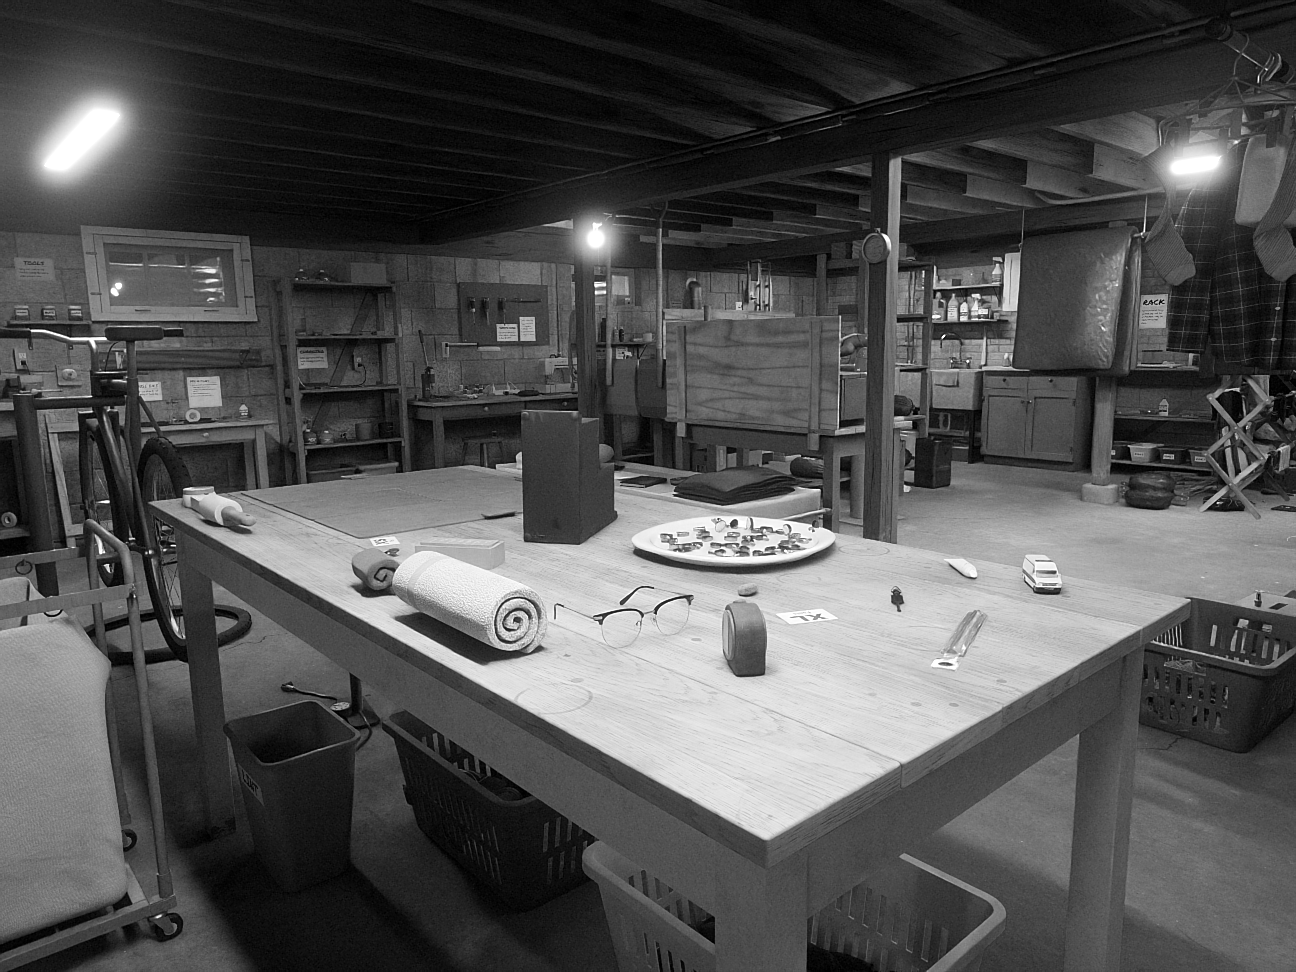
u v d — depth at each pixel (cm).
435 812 213.1
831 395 399.9
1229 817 215.3
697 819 67.5
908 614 112.0
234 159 430.4
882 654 97.9
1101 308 572.6
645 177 475.0
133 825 218.8
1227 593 401.0
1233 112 217.4
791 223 698.1
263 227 599.4
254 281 599.7
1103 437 618.0
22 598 189.0
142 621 382.7
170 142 409.4
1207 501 582.0
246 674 318.8
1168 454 718.2
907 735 77.9
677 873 77.7
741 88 368.9
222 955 171.5
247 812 201.7
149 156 439.2
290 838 187.4
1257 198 254.5
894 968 152.7
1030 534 526.2
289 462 620.4
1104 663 99.4
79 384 537.1
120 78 326.3
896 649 99.4
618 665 95.7
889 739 77.1
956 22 257.5
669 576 131.7
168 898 174.7
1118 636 102.7
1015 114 322.0
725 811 65.7
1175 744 254.0
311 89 332.7
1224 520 557.9
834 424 400.6
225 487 602.9
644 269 823.5
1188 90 280.1
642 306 827.0
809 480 625.8
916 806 84.0
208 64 309.1
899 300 926.6
